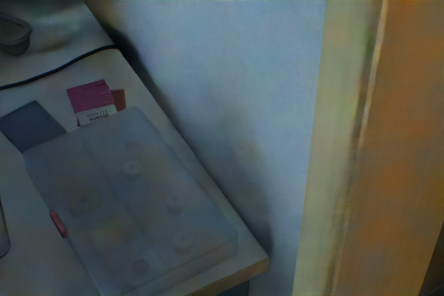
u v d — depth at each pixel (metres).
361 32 0.615
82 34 1.287
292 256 0.958
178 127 1.189
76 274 0.948
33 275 0.947
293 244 0.941
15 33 1.221
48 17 1.322
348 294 0.903
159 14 1.082
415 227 0.876
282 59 0.790
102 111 1.144
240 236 0.990
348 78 0.659
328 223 0.798
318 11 0.691
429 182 0.821
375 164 0.738
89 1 1.405
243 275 0.963
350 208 0.770
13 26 1.234
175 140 1.111
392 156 0.745
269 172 0.928
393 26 0.613
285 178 0.892
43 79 1.206
